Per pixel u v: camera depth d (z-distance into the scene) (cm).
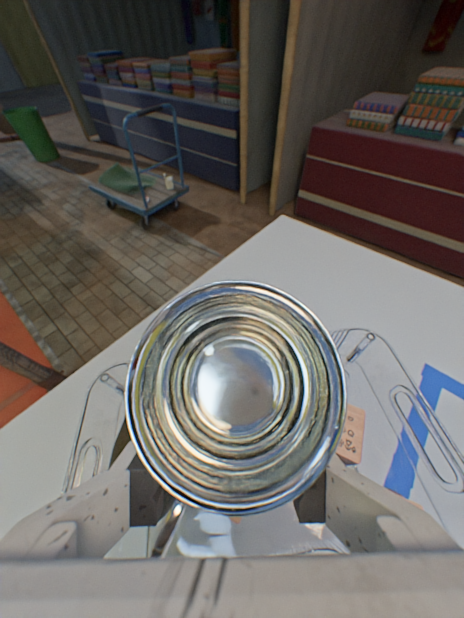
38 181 309.6
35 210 261.3
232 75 206.8
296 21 138.6
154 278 187.4
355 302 58.0
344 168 182.1
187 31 419.4
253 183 262.3
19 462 38.6
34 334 156.3
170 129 280.4
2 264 203.4
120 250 211.5
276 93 217.4
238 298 8.1
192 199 267.8
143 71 269.0
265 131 234.7
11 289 183.7
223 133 235.0
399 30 245.9
